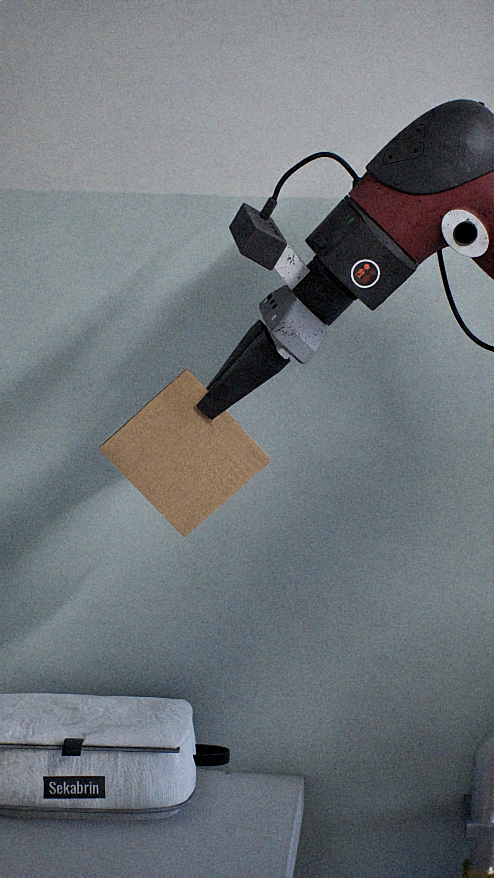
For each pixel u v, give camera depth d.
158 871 1.747
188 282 1.839
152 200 1.822
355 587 1.901
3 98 1.812
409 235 1.502
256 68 1.780
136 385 1.871
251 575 1.910
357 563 1.895
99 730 1.835
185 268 1.836
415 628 1.906
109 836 1.814
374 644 1.915
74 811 1.831
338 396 1.853
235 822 1.847
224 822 1.846
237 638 1.929
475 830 1.877
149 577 1.922
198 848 1.793
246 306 1.839
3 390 1.887
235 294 1.837
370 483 1.872
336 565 1.897
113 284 1.847
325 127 1.787
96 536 1.916
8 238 1.847
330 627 1.915
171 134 1.804
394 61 1.765
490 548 1.876
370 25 1.758
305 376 1.851
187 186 1.815
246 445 1.579
